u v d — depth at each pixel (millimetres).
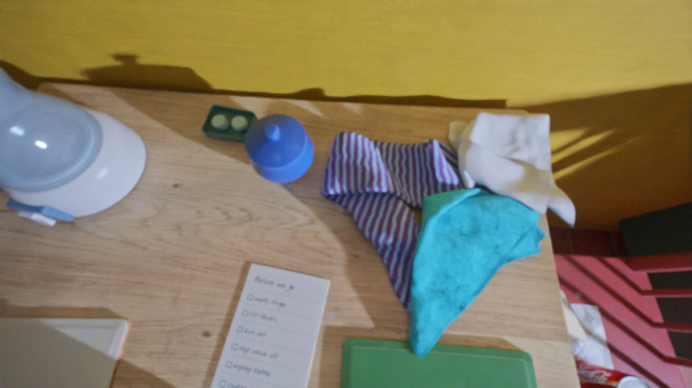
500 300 359
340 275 369
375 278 368
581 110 474
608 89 427
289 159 351
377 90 455
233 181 416
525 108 476
